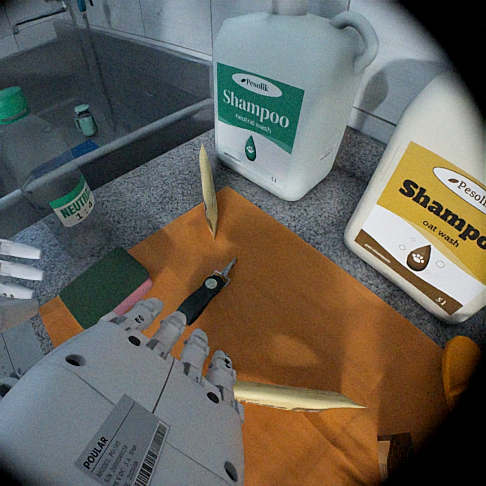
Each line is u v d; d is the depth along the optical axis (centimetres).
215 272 34.0
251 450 22.8
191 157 50.9
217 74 36.6
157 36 69.2
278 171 38.8
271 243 37.0
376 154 39.6
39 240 40.4
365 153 41.0
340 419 23.7
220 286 32.2
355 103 40.0
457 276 23.8
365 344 27.8
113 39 83.4
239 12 46.3
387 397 24.2
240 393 20.9
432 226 24.0
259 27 28.7
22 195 47.1
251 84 33.4
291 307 31.3
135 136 55.9
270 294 32.5
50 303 33.5
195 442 7.3
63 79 141.6
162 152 63.6
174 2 57.0
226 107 39.2
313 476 20.8
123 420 6.5
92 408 6.3
